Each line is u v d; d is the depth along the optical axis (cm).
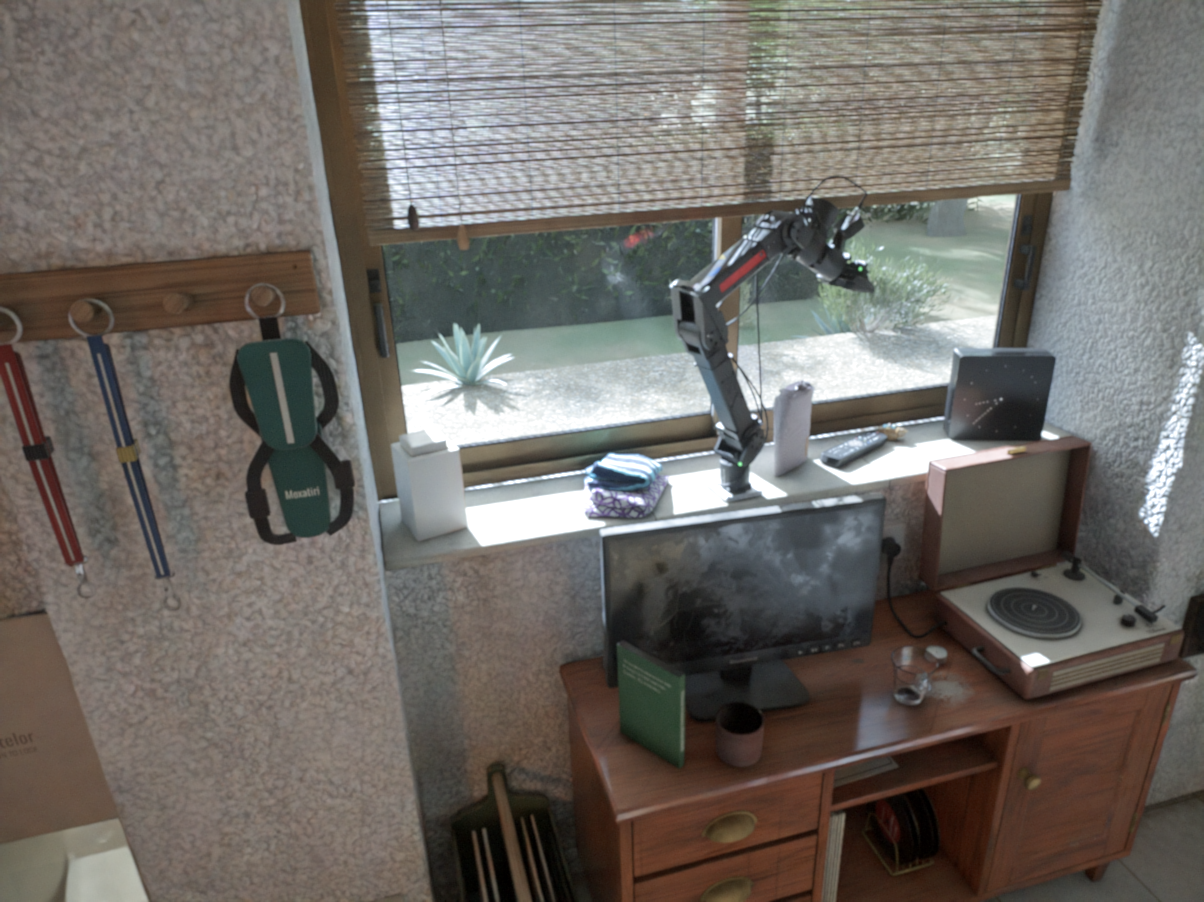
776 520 149.1
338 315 116.0
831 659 172.0
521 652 171.6
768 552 151.4
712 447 191.7
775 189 165.4
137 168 101.2
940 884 180.5
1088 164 180.9
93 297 103.4
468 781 180.6
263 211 106.6
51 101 96.4
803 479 178.1
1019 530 187.5
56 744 148.5
